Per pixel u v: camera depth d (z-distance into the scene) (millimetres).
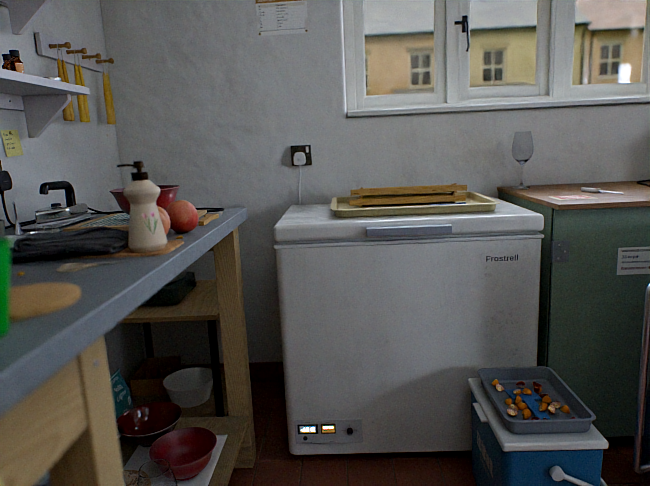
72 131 1817
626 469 1639
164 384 1969
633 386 1686
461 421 1685
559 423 1280
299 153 2090
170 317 1769
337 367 1661
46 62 1672
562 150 2126
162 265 877
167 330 2335
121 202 1319
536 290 1593
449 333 1627
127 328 2198
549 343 1666
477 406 1466
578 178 2147
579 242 1597
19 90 1375
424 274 1591
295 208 1963
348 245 1580
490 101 2200
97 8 2044
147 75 2116
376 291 1606
